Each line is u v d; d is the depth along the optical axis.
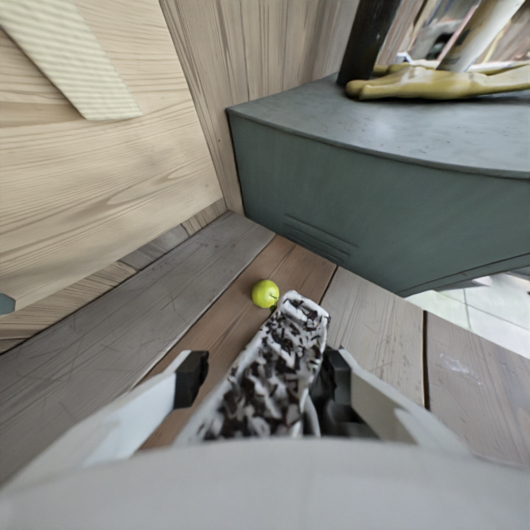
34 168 0.133
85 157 0.146
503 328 1.069
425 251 0.220
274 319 0.088
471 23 0.282
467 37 0.285
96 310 0.214
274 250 0.290
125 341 0.195
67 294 0.202
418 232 0.207
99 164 0.153
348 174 0.202
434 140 0.185
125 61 0.143
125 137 0.158
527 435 0.176
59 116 0.131
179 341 0.196
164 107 0.171
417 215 0.194
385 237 0.236
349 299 0.240
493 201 0.158
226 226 0.322
